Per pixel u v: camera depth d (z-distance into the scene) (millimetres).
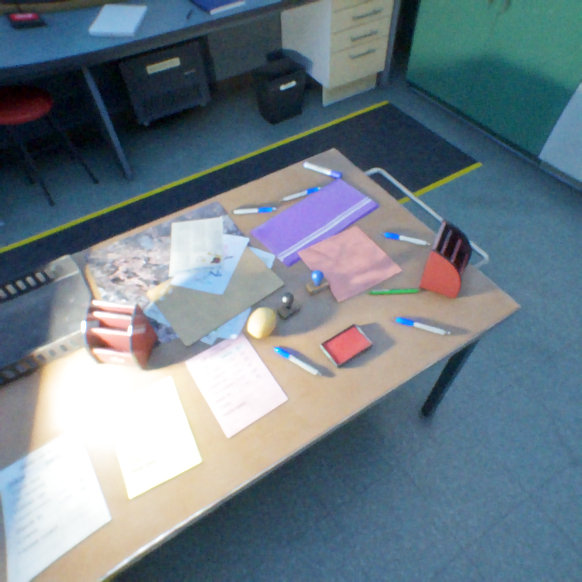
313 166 1383
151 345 994
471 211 2307
